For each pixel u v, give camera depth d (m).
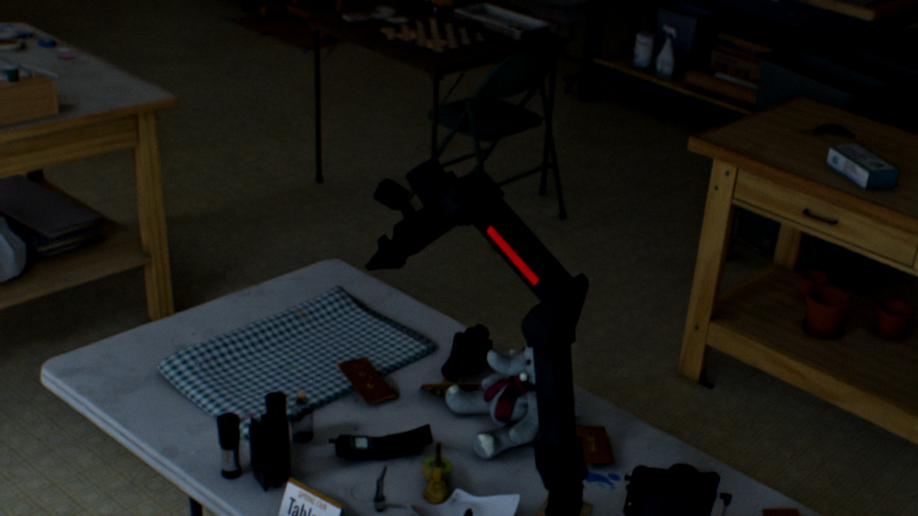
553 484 1.959
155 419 2.145
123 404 2.174
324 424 2.194
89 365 2.273
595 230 4.865
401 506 2.010
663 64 6.021
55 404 3.357
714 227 3.615
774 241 4.498
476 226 1.856
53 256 3.575
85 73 3.520
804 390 3.617
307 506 1.921
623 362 3.946
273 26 6.860
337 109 5.766
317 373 2.326
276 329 2.426
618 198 5.197
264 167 5.030
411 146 5.449
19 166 3.188
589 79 6.273
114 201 4.564
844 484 3.475
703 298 3.741
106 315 3.816
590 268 4.546
